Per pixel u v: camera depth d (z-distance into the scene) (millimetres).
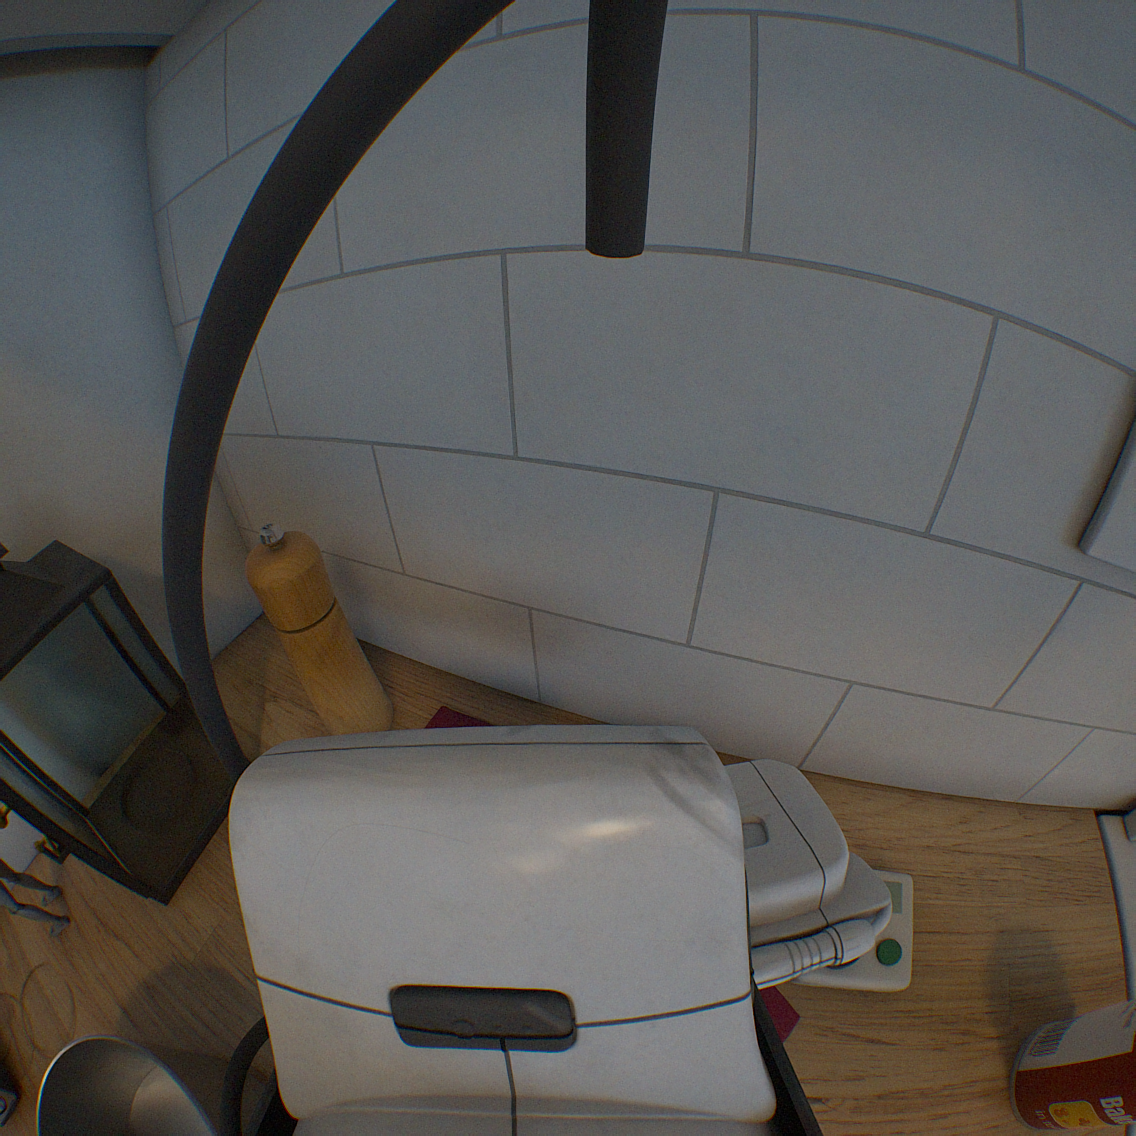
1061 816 219
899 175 100
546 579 267
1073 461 125
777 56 88
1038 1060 83
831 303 138
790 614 223
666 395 183
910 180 99
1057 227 82
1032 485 139
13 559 169
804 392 161
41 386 165
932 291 119
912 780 262
